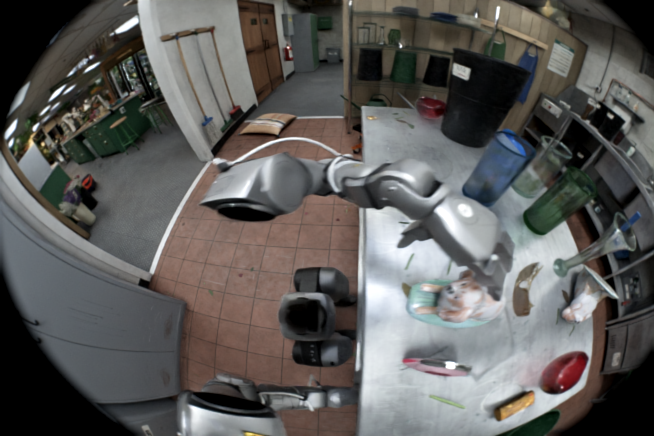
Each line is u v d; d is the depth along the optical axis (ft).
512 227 1.401
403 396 0.668
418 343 0.908
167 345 2.200
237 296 3.496
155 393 1.059
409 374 0.774
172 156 6.647
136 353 1.395
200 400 0.183
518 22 3.029
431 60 4.829
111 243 3.963
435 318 0.983
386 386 0.728
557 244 1.260
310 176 0.818
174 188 5.450
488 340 0.859
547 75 4.625
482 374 0.697
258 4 5.383
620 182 2.708
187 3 2.085
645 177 2.097
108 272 2.289
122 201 5.106
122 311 1.599
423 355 0.852
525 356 0.711
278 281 3.765
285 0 7.416
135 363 1.223
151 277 3.513
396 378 0.762
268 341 2.934
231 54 5.628
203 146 5.711
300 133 7.142
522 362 0.684
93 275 1.309
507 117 7.035
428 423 0.483
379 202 0.795
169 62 3.107
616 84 2.062
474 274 0.657
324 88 10.572
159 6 1.366
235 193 0.517
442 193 0.651
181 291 3.413
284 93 10.243
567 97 5.073
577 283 0.920
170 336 2.398
